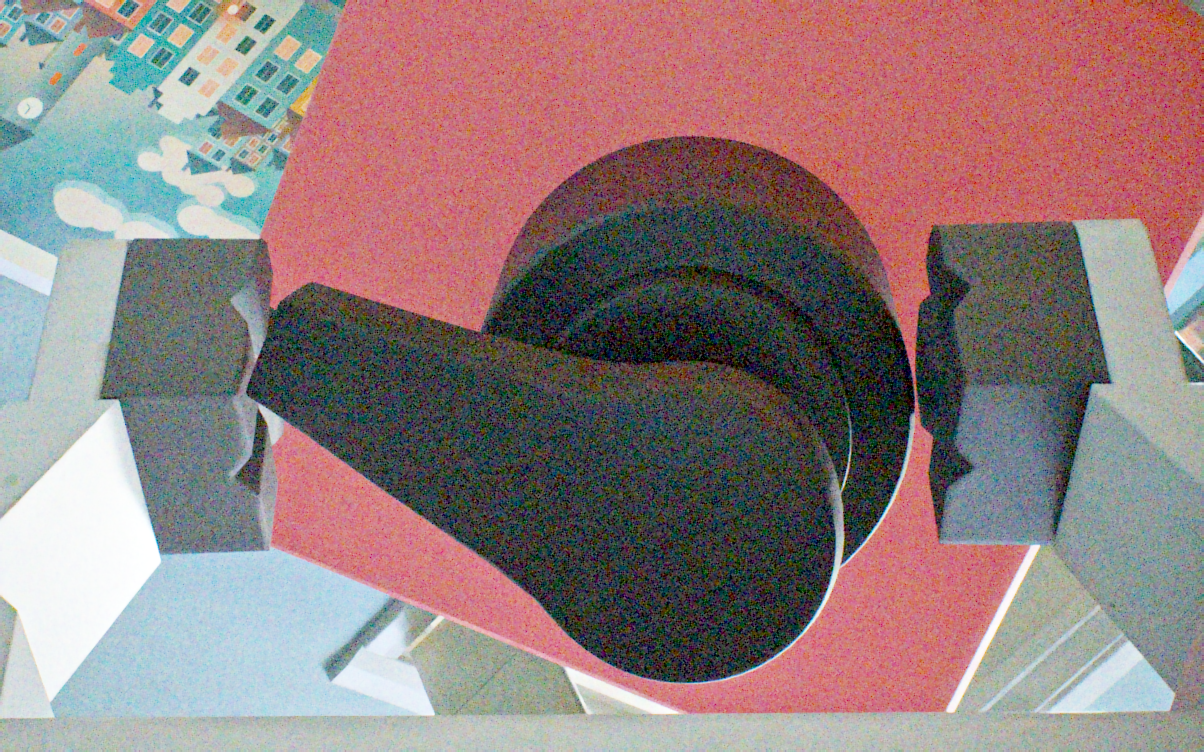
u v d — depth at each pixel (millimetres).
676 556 142
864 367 163
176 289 153
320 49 1652
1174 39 185
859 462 165
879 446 164
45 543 145
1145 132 185
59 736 119
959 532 155
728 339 158
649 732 117
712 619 143
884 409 163
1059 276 150
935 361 159
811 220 165
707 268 162
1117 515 146
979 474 151
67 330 151
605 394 140
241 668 2103
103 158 1639
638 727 118
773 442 139
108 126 1622
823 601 142
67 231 1669
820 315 162
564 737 117
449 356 142
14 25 1537
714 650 144
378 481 145
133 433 150
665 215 161
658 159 175
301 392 146
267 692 2141
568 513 142
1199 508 137
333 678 2147
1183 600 143
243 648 2085
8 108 1578
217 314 152
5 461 143
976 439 148
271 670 2122
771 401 142
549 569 143
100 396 147
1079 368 144
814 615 142
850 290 161
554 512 142
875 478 165
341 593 2089
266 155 1697
